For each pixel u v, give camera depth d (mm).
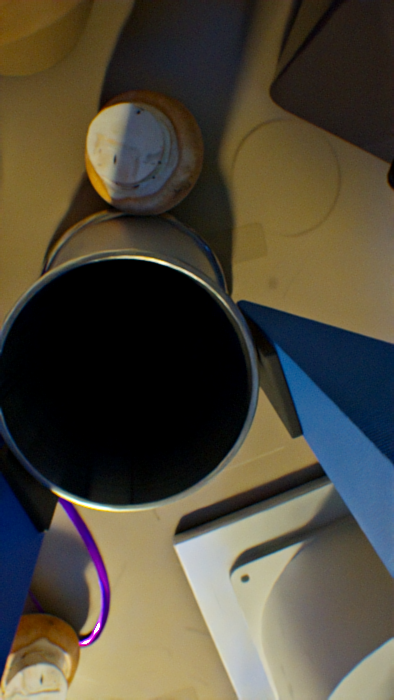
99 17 184
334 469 51
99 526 225
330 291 220
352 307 223
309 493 229
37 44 144
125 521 226
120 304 207
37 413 76
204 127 198
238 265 211
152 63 190
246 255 211
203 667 250
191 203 203
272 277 215
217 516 233
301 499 228
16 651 197
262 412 226
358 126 185
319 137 206
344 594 190
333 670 167
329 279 219
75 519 220
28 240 196
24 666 194
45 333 91
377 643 162
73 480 68
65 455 74
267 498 235
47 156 191
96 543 226
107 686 243
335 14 124
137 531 228
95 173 176
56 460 70
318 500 230
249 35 194
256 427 227
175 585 237
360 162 211
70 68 186
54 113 188
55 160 192
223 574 230
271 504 228
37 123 188
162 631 241
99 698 244
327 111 183
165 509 228
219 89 196
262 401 225
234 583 226
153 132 158
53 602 229
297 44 155
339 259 218
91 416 98
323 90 168
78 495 65
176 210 203
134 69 190
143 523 228
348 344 50
